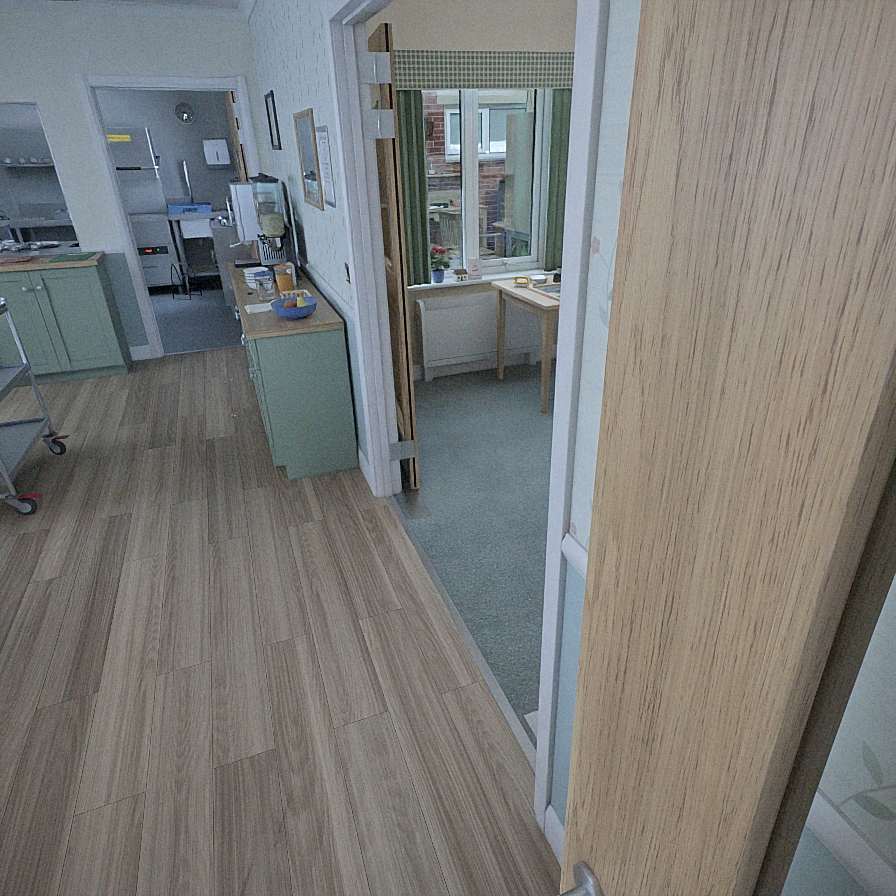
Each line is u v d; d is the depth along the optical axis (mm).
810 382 267
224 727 1956
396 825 1661
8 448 3336
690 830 419
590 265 970
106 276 4964
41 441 3926
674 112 313
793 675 304
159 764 1849
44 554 2827
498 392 4469
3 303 3337
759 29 261
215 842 1640
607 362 408
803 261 260
